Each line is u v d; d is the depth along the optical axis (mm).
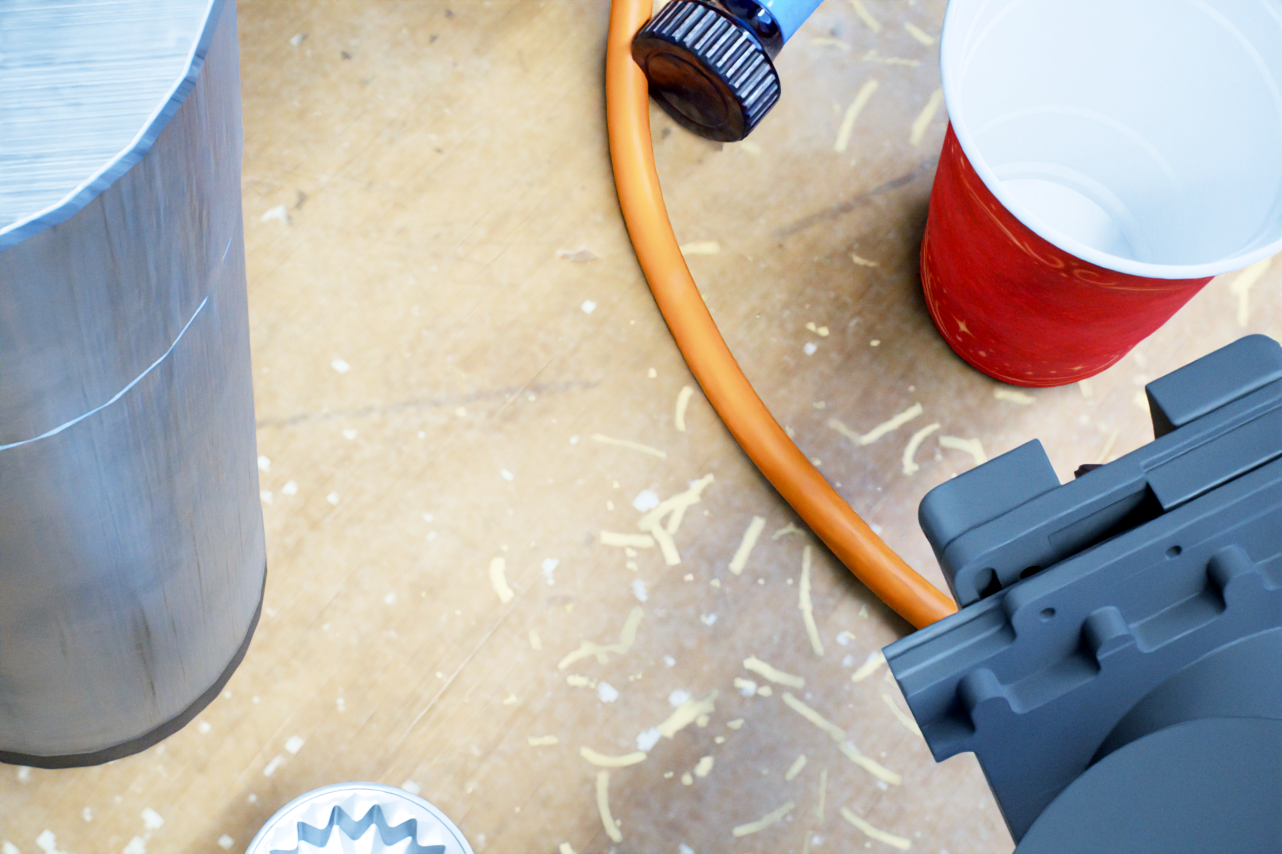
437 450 642
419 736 624
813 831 626
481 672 629
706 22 641
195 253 401
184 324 417
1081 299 587
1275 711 435
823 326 658
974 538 444
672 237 653
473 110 665
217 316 437
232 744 620
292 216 654
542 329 652
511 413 646
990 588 451
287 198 655
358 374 645
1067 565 436
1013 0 592
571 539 639
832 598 641
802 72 675
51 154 350
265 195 655
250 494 546
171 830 613
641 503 643
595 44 673
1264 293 671
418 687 627
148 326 402
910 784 631
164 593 521
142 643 541
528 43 671
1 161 349
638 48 652
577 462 644
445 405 645
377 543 635
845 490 648
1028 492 448
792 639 637
